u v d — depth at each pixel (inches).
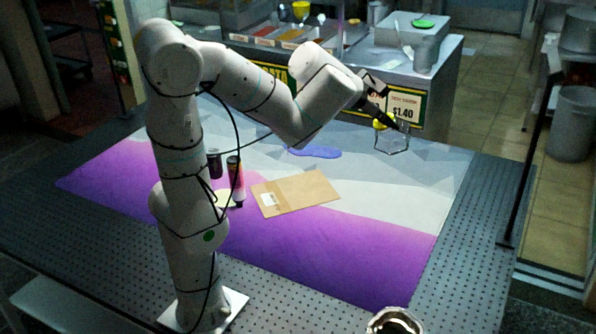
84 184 75.06
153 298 55.32
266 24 121.26
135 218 67.57
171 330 51.35
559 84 145.20
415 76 89.58
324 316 52.27
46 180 76.49
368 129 86.10
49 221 67.81
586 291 87.25
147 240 63.67
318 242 62.01
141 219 67.32
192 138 37.02
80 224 66.99
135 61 117.88
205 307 49.60
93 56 205.94
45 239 64.63
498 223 63.81
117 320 77.26
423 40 92.16
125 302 54.98
